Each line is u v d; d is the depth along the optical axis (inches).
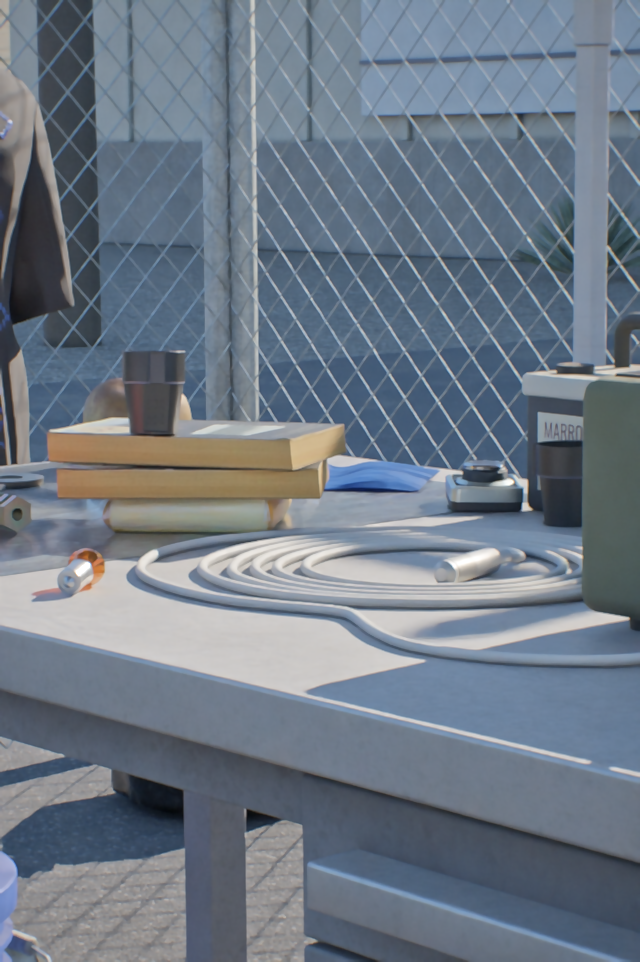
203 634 57.02
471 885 49.75
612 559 56.21
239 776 55.27
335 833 52.79
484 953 47.91
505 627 57.45
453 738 47.59
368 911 50.22
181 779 56.81
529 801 46.28
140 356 69.90
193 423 73.82
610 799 44.80
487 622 58.05
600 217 133.36
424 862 50.87
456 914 48.36
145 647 55.66
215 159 176.44
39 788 165.85
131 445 70.75
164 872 146.89
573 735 47.29
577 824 45.45
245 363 178.29
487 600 59.68
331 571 64.89
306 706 50.62
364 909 50.31
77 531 71.58
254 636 56.73
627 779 44.47
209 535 70.63
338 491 78.85
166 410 70.21
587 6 131.59
